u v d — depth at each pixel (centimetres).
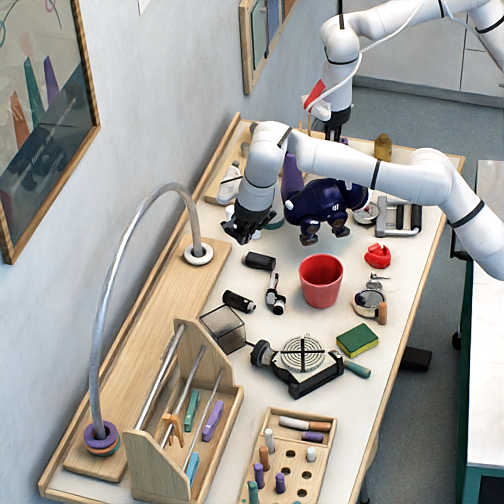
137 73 281.3
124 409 278.2
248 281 307.5
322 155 241.6
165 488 257.2
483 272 306.1
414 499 350.1
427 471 356.5
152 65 289.3
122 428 274.5
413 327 394.8
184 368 278.9
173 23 297.2
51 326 262.6
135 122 285.9
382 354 289.0
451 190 247.6
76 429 277.8
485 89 460.4
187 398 281.2
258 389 283.4
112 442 267.4
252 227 267.8
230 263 312.2
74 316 273.6
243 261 311.1
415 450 361.7
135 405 278.9
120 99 274.7
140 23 277.4
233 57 347.4
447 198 248.3
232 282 307.5
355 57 278.4
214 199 326.3
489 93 461.1
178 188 283.2
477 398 279.0
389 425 368.4
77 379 282.6
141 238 304.6
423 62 460.7
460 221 247.2
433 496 350.6
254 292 304.8
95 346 255.0
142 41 280.6
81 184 263.2
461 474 330.8
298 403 280.1
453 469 356.6
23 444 261.0
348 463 268.1
